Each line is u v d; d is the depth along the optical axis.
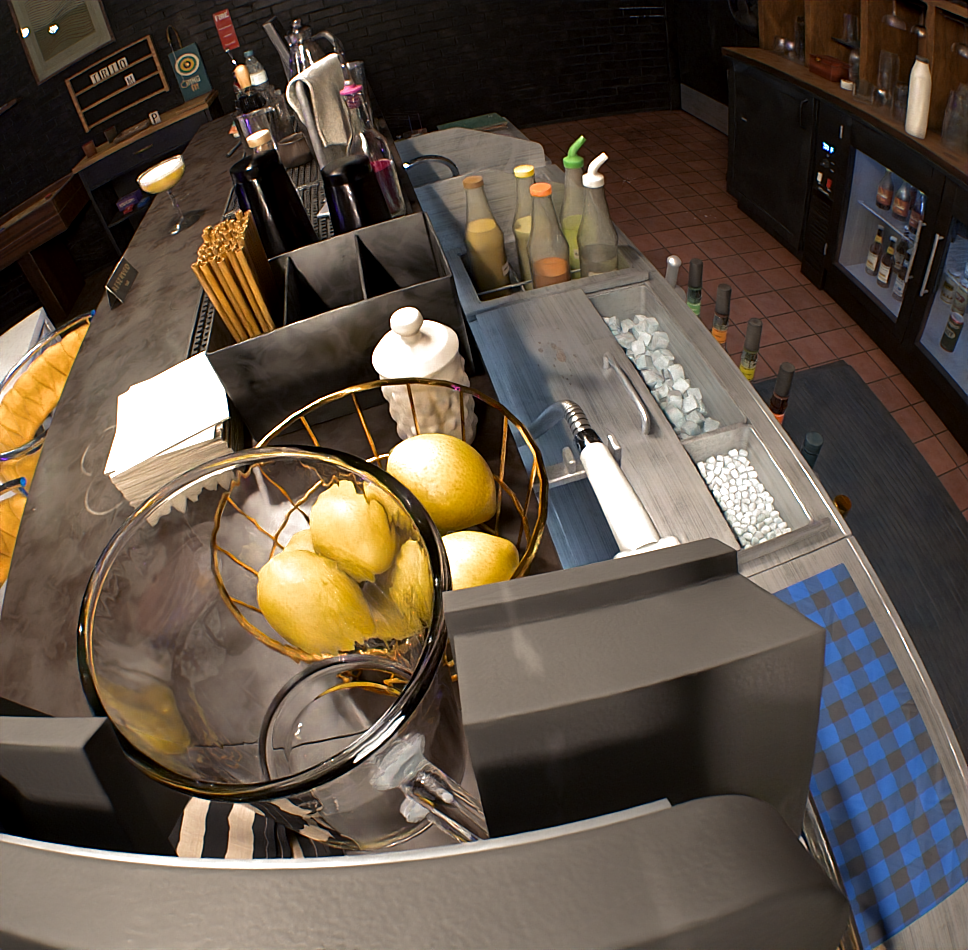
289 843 0.323
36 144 2.739
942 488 1.553
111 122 2.874
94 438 0.627
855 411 1.799
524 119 3.681
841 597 0.664
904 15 1.279
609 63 3.420
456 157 1.445
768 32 1.938
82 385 0.709
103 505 0.553
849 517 1.567
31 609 0.483
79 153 2.941
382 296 0.479
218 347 0.510
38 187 2.982
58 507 0.566
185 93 2.853
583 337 1.003
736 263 2.401
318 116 0.719
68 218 2.835
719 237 2.547
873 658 0.605
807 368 1.958
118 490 0.562
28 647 0.455
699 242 2.535
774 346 2.049
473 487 0.383
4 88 2.308
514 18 3.069
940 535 1.458
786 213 2.229
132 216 3.431
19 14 1.945
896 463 1.645
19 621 0.476
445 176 1.482
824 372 1.928
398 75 3.252
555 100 3.600
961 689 1.168
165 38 2.577
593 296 1.103
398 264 0.606
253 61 2.913
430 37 3.083
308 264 0.579
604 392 0.917
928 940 0.364
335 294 0.614
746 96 2.096
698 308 1.124
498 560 0.340
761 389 1.925
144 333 0.753
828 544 0.716
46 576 0.506
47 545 0.533
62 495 0.577
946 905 0.383
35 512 0.569
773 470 0.819
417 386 0.444
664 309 1.051
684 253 2.490
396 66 3.199
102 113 2.781
